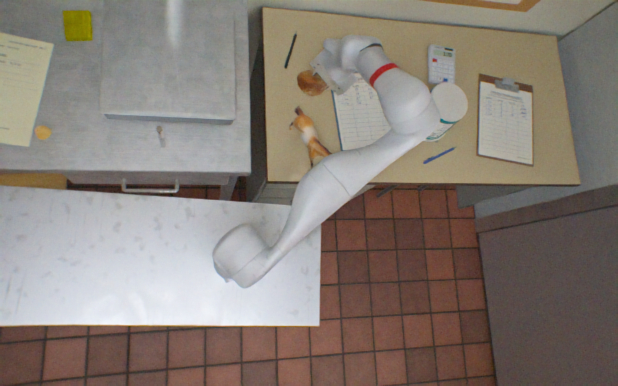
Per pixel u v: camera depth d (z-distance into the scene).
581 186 1.738
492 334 2.248
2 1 1.174
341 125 1.487
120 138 1.170
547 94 1.721
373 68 0.949
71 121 1.151
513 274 2.100
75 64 1.182
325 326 2.091
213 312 1.099
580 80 1.747
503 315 2.167
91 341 1.856
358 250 2.207
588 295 1.703
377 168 0.844
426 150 1.548
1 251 1.022
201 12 1.204
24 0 1.187
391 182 1.493
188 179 1.295
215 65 1.182
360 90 1.531
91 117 1.164
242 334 2.000
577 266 1.750
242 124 1.255
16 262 1.024
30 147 1.116
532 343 1.982
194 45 1.180
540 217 1.937
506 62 1.707
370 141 1.500
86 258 1.059
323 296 2.118
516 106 1.669
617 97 1.599
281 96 1.463
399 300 2.202
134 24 1.154
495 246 2.226
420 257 2.274
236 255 0.818
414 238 2.288
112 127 1.171
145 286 1.076
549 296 1.887
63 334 1.838
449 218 2.360
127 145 1.171
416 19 1.668
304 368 2.031
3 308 1.001
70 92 1.165
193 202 1.142
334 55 1.201
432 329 2.212
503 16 1.677
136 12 1.162
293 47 1.510
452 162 1.563
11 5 1.177
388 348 2.140
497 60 1.699
